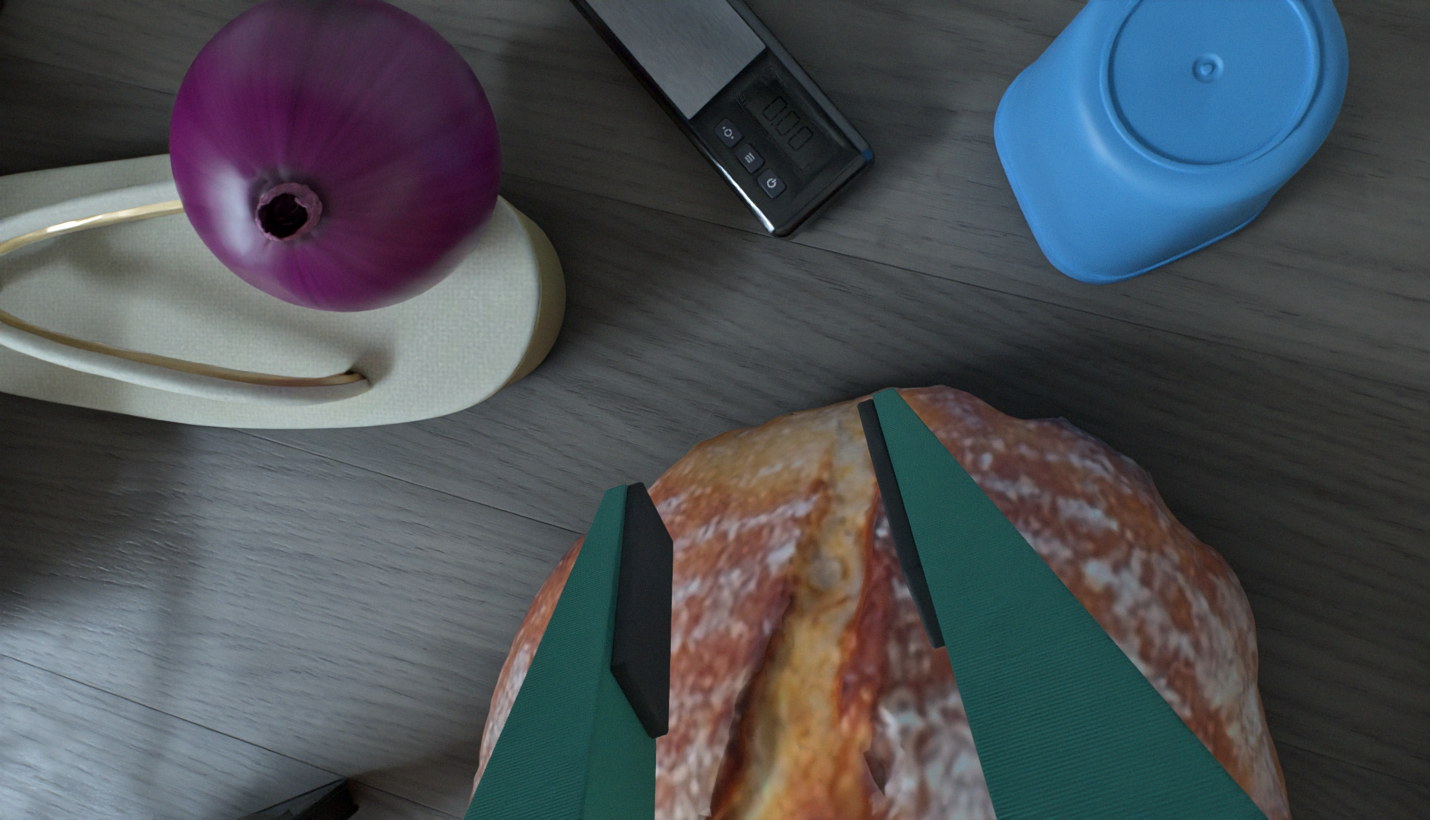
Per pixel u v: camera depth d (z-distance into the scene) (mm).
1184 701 246
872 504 262
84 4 371
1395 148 293
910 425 119
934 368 321
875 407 127
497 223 305
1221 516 308
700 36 311
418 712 362
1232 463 307
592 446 344
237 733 377
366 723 367
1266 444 305
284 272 258
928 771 227
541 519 349
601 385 342
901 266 321
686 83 313
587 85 337
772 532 264
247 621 373
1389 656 302
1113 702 77
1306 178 298
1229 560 308
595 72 336
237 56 247
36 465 386
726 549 266
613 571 117
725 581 260
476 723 358
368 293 270
